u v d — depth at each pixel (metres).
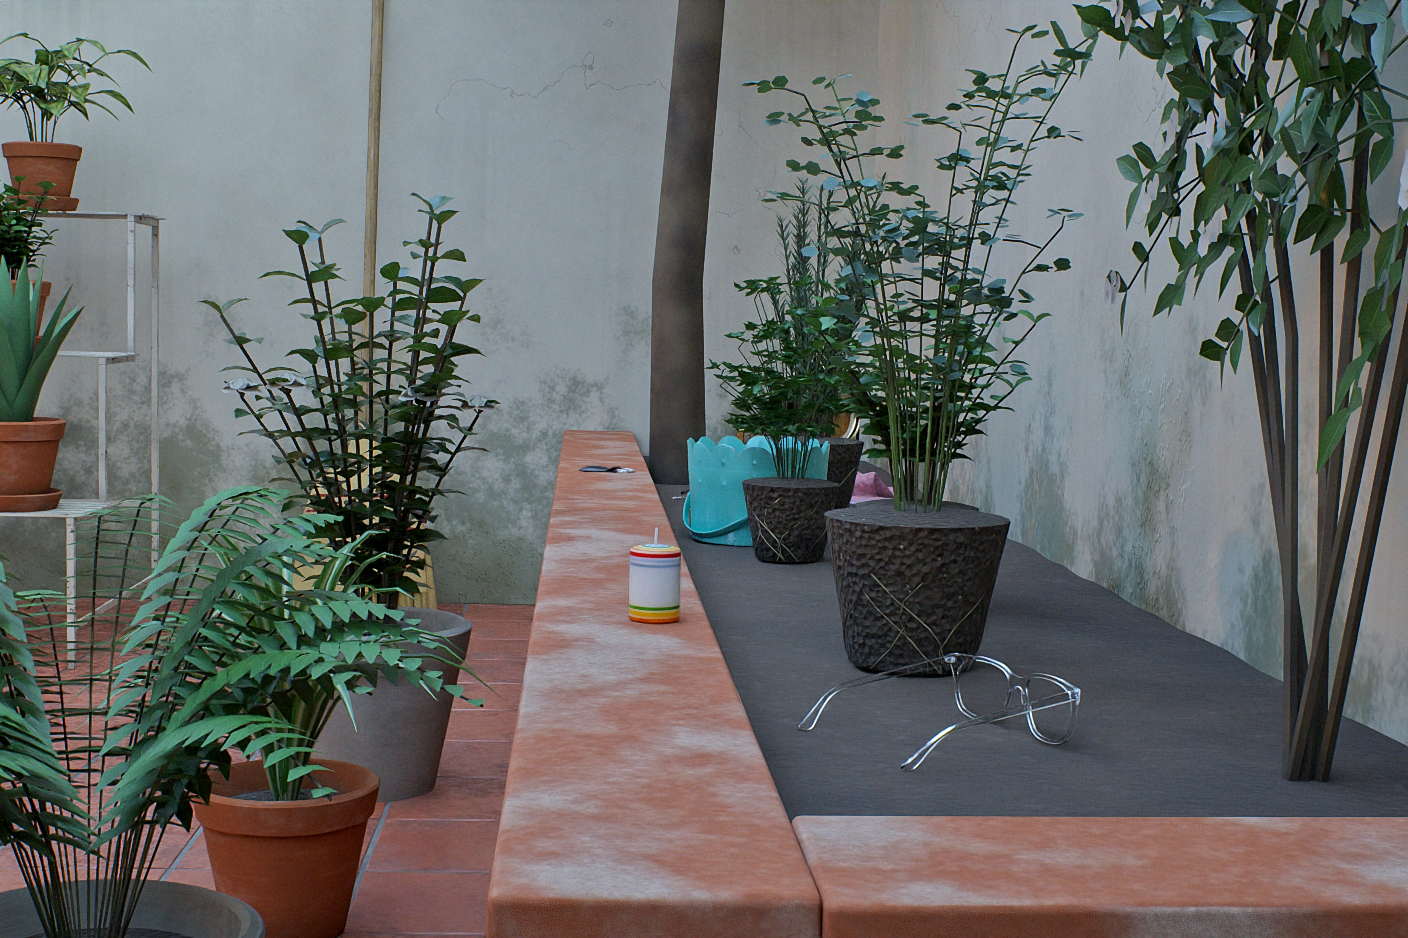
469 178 3.672
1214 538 1.685
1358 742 1.290
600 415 3.730
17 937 1.252
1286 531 1.221
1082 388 2.143
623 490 2.497
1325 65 1.200
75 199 3.365
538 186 3.682
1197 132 1.752
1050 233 2.303
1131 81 1.968
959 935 0.766
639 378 3.729
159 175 3.630
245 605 1.230
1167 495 1.823
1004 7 2.580
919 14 3.247
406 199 3.667
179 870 1.935
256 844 1.678
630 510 2.252
